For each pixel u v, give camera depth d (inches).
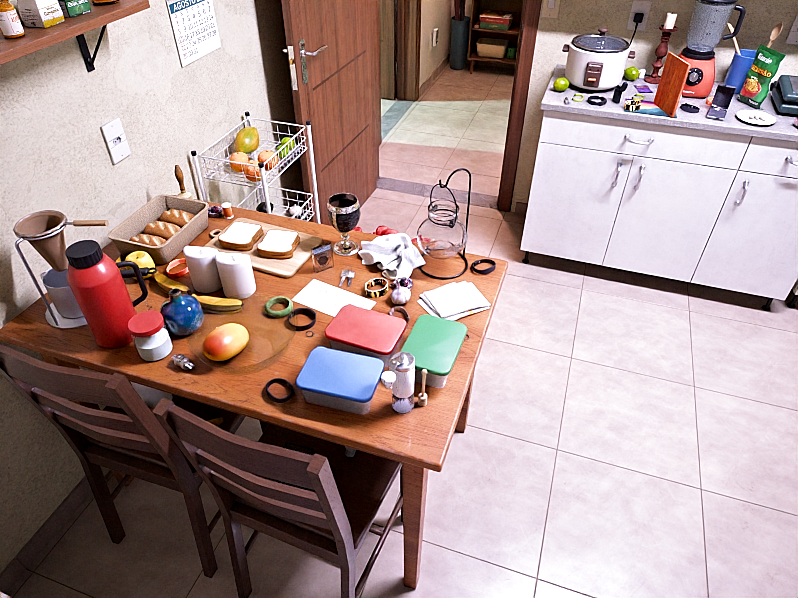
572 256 110.22
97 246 51.20
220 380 53.07
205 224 71.85
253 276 62.14
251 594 67.17
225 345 52.65
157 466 60.95
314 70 97.65
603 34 94.18
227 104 88.43
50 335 57.68
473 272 65.51
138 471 61.04
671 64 87.65
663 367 94.60
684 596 66.93
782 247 95.74
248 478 46.91
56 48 58.74
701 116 89.41
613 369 94.27
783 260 97.04
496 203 134.43
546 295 108.77
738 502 76.05
